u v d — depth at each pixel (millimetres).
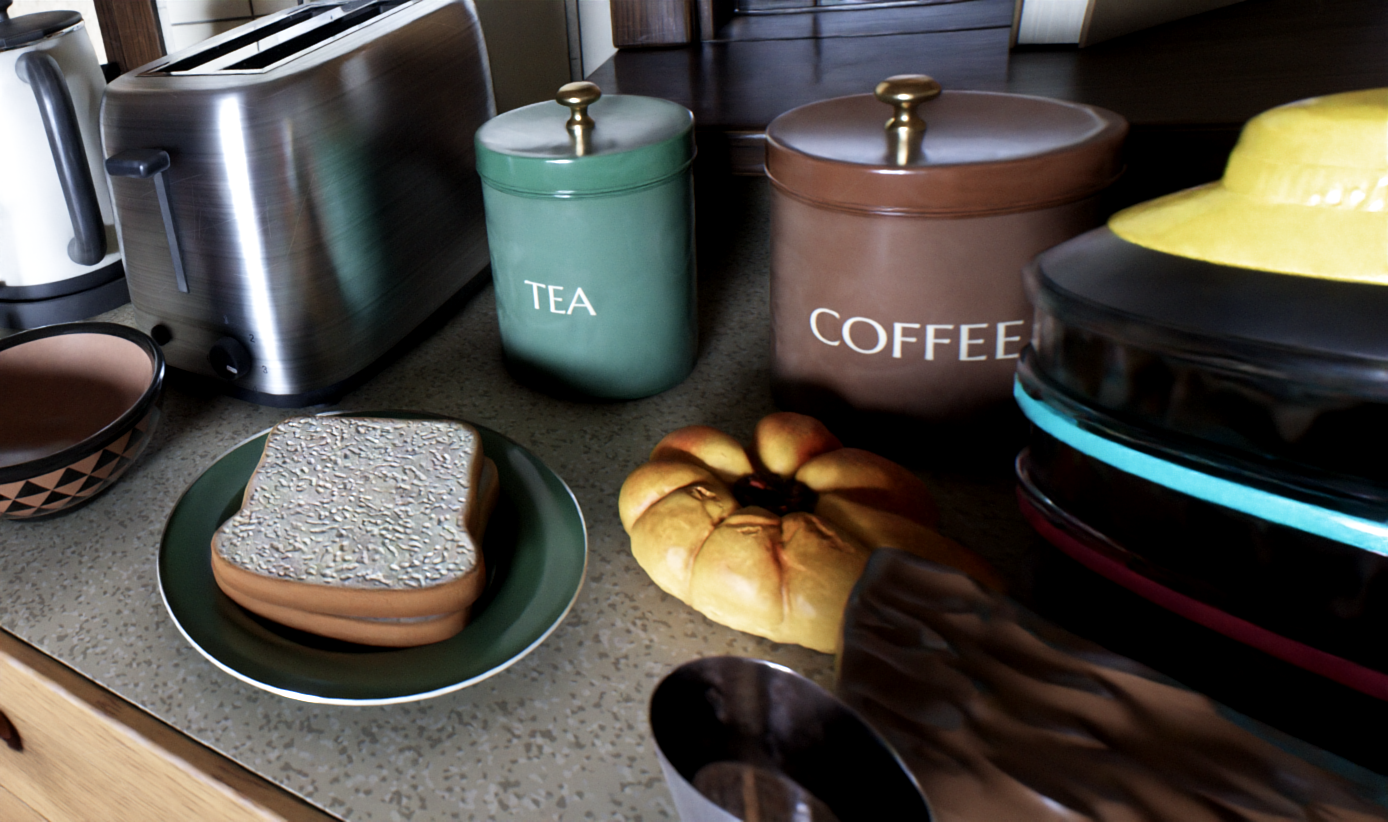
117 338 531
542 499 391
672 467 365
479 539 374
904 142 369
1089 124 351
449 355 546
